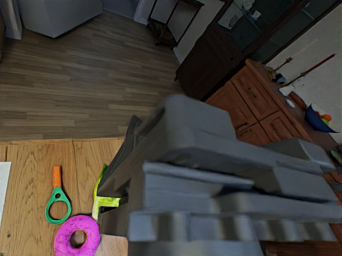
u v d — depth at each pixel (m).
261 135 1.302
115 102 1.683
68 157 0.478
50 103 1.368
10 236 0.347
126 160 0.060
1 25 1.326
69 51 1.773
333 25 1.236
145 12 2.751
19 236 0.353
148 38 2.710
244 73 1.402
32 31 1.691
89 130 1.395
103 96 1.655
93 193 0.458
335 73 1.238
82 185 0.456
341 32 1.203
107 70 1.879
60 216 0.400
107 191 0.099
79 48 1.865
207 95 1.881
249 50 1.413
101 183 0.116
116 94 1.746
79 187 0.451
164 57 2.614
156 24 2.806
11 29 1.473
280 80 1.310
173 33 2.873
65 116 1.366
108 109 1.598
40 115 1.280
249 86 1.365
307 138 1.053
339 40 1.213
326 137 1.190
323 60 1.178
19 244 0.346
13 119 1.181
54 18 1.569
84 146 0.516
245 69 1.386
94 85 1.678
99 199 0.406
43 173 0.431
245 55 1.439
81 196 0.442
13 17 1.406
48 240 0.369
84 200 0.440
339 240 0.960
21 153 0.433
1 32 1.316
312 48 1.342
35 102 1.316
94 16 2.169
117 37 2.323
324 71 1.288
